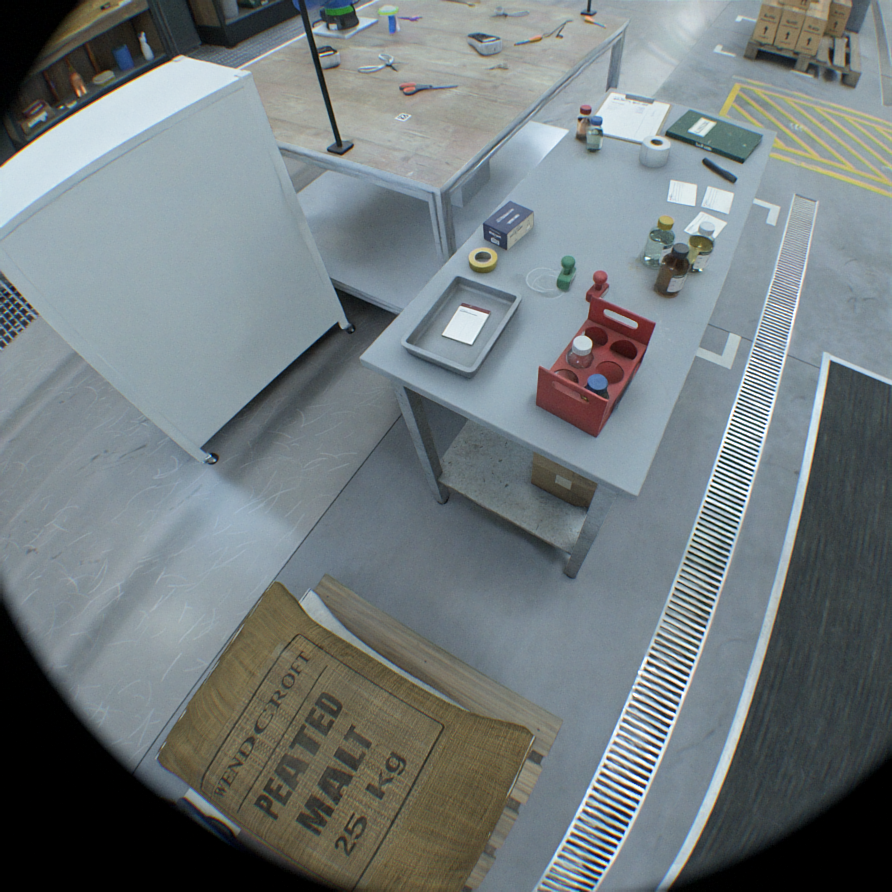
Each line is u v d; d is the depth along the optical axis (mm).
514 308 1004
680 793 1151
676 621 1523
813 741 1193
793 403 1879
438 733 795
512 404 905
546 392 847
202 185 1267
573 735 1254
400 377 947
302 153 1498
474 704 1212
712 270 1111
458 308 1041
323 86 1274
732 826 1079
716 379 1956
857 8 4415
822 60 3673
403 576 1527
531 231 1205
